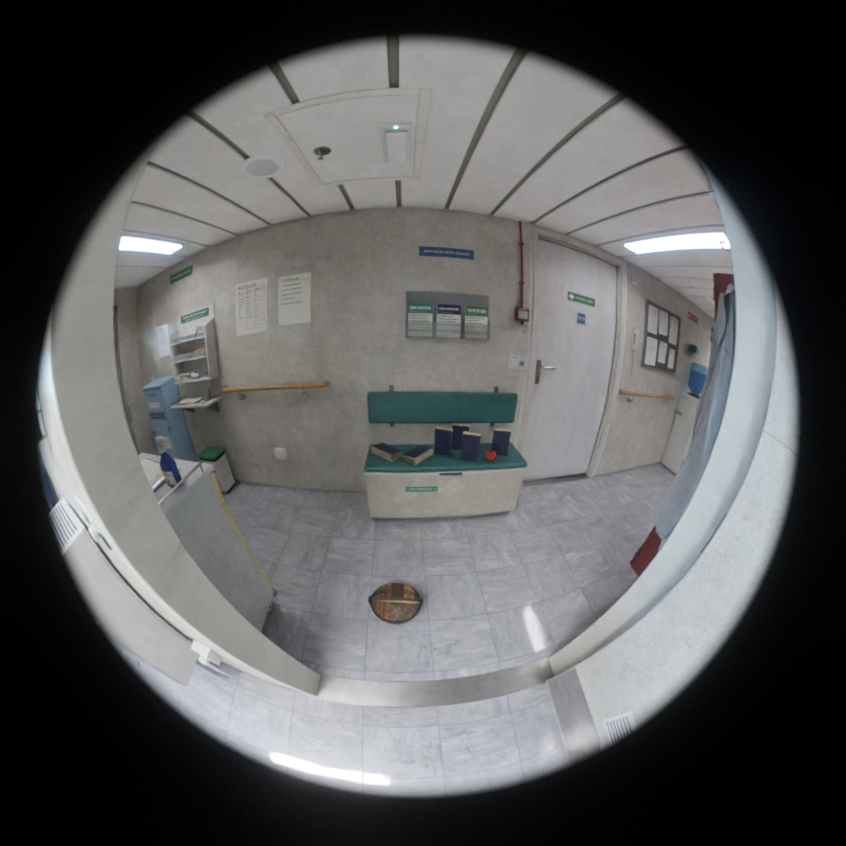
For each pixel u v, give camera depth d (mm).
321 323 1529
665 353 1660
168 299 1272
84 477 83
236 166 449
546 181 717
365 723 409
